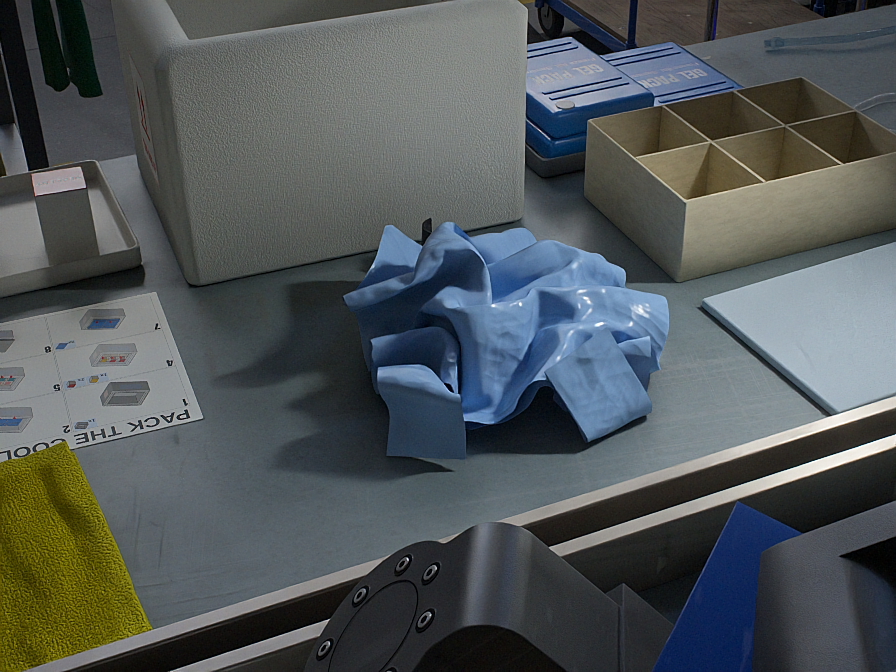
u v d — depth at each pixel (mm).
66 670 688
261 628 728
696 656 321
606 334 916
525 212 1181
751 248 1091
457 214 1136
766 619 326
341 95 1038
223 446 917
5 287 1072
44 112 3414
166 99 991
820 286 1058
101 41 3803
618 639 329
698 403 948
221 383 977
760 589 335
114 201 1170
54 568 801
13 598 787
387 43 1028
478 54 1062
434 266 960
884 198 1122
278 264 1099
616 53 1395
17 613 776
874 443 829
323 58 1016
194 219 1049
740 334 1010
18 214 1187
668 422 930
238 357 1004
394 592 336
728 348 1003
